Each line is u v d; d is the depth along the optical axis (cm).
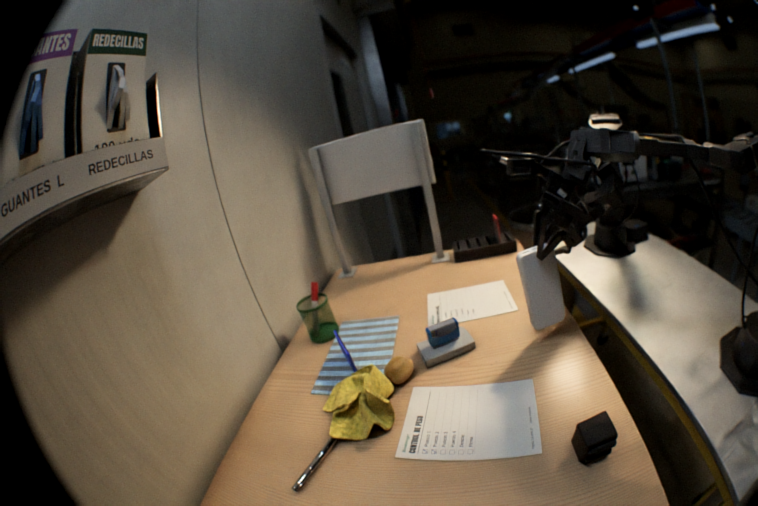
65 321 11.3
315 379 51.5
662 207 267.7
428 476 28.5
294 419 41.2
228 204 52.7
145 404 21.3
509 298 64.8
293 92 87.7
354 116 188.6
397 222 266.5
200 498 21.2
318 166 87.3
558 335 48.4
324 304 62.4
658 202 287.0
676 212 162.0
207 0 35.2
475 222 370.6
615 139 33.2
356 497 26.1
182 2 27.4
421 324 63.8
